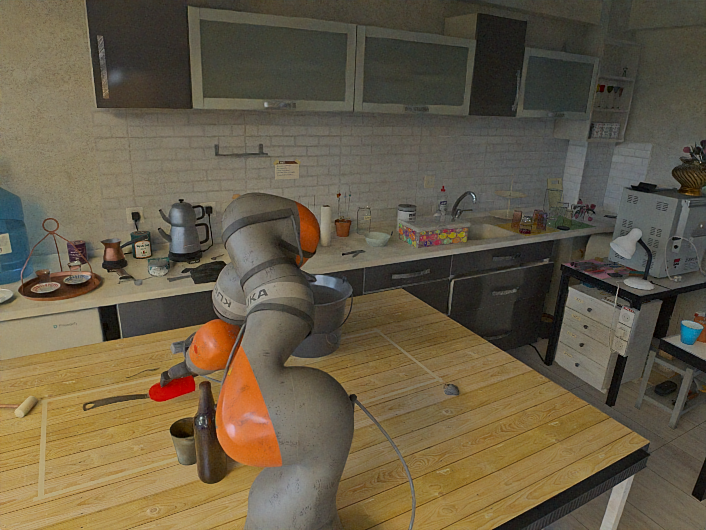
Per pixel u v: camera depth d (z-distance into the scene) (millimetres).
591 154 3809
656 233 2873
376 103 2611
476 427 1409
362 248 2760
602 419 1461
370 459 1267
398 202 3269
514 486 1191
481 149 3475
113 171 2376
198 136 2520
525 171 3760
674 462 2443
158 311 2108
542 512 1118
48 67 2114
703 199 2842
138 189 2459
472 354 1819
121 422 1360
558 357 3299
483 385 1621
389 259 2619
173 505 1092
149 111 2369
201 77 2150
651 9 3400
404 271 2711
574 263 3085
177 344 1366
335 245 2794
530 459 1286
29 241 2294
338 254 2638
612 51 3573
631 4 3519
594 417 1470
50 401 1431
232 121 2580
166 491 1130
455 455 1293
